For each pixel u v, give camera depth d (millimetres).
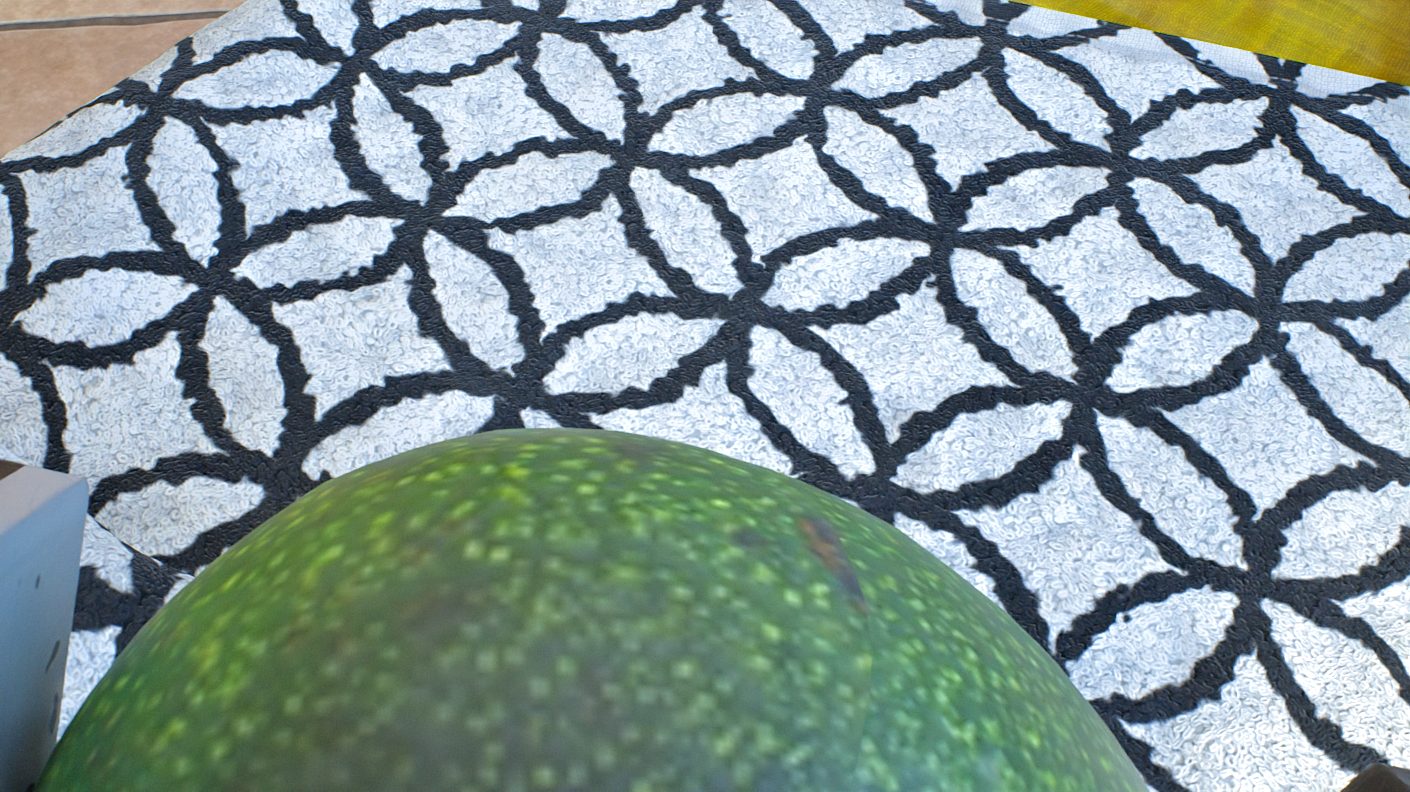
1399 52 367
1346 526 274
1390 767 87
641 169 322
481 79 339
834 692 68
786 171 324
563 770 63
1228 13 373
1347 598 265
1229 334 302
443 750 63
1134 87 347
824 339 296
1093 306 304
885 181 324
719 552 72
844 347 295
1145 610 262
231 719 66
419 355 288
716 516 74
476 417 280
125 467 270
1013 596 262
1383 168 335
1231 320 304
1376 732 249
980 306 303
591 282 302
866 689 69
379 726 64
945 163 328
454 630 66
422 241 307
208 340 289
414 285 299
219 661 69
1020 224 318
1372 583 267
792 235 312
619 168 322
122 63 1431
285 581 71
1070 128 337
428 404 281
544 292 299
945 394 289
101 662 229
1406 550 272
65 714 227
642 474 77
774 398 286
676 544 72
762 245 310
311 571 71
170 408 279
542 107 334
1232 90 348
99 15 1474
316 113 328
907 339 297
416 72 339
